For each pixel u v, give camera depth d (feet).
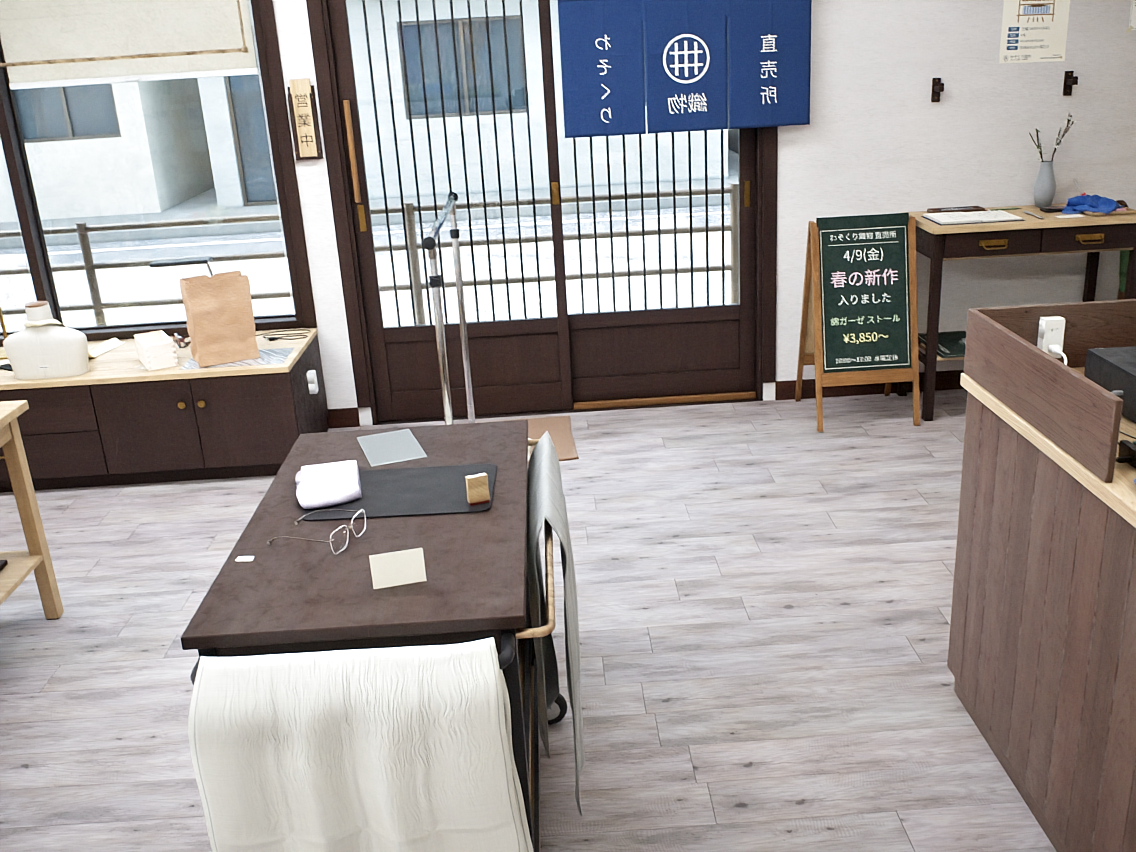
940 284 15.337
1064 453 6.925
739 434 15.937
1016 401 7.631
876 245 15.540
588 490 14.269
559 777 8.756
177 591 12.168
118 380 14.600
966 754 8.748
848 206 16.320
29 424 14.770
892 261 15.573
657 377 17.329
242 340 14.968
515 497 7.139
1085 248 15.200
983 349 8.162
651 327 17.081
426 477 7.519
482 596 5.887
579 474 14.807
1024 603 7.783
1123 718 6.457
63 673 10.641
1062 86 15.839
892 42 15.540
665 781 8.639
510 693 5.893
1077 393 6.723
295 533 6.786
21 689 10.402
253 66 15.469
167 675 10.512
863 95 15.776
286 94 15.457
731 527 12.982
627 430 16.349
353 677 5.448
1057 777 7.406
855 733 9.091
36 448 14.891
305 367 15.660
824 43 15.509
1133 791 6.387
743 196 16.404
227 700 5.425
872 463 14.624
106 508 14.549
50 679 10.548
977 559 8.630
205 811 5.636
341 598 5.949
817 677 9.903
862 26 15.450
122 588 12.306
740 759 8.849
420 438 8.307
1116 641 6.488
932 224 15.216
